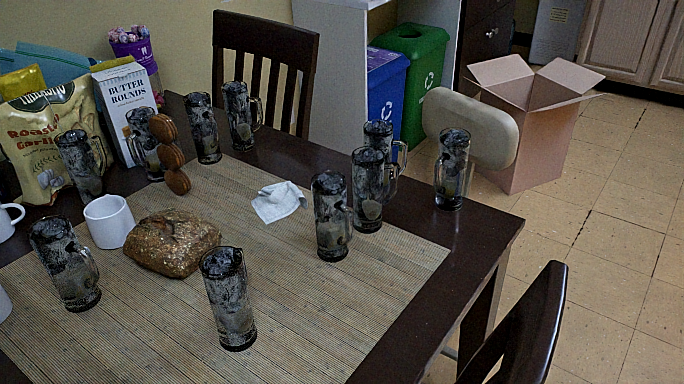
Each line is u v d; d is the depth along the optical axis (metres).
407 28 2.602
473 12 2.677
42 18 1.328
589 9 3.021
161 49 1.647
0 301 0.866
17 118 1.042
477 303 1.164
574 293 1.883
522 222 1.058
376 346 0.816
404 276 0.938
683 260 2.006
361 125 2.168
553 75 2.389
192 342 0.830
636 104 3.116
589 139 2.792
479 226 1.052
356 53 1.989
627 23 2.936
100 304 0.905
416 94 2.538
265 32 1.493
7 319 0.883
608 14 2.972
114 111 1.196
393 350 0.809
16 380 0.786
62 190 1.202
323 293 0.909
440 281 0.928
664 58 2.913
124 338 0.842
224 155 1.313
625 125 2.907
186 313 0.881
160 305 0.898
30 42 1.323
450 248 1.000
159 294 0.920
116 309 0.894
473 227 1.050
